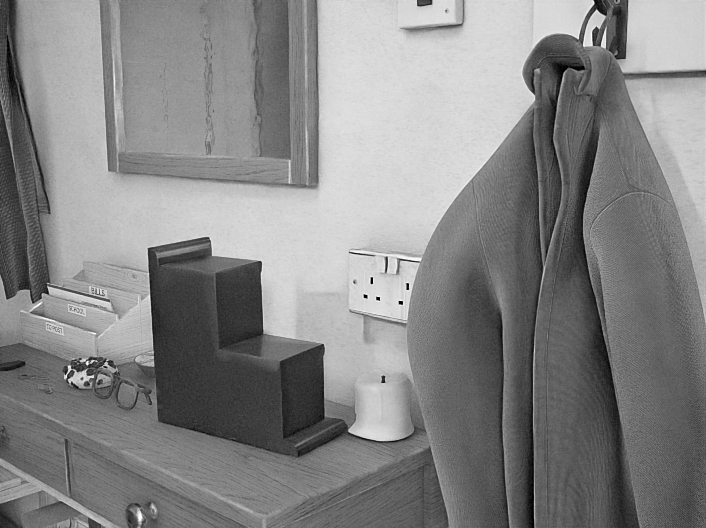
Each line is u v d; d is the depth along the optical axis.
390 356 1.187
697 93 0.861
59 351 1.481
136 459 1.046
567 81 0.803
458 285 0.900
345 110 1.189
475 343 0.924
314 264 1.269
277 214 1.311
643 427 0.760
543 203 0.846
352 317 1.228
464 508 0.984
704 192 0.868
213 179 1.407
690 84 0.864
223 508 0.935
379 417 1.081
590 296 0.861
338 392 1.266
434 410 0.964
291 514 0.916
